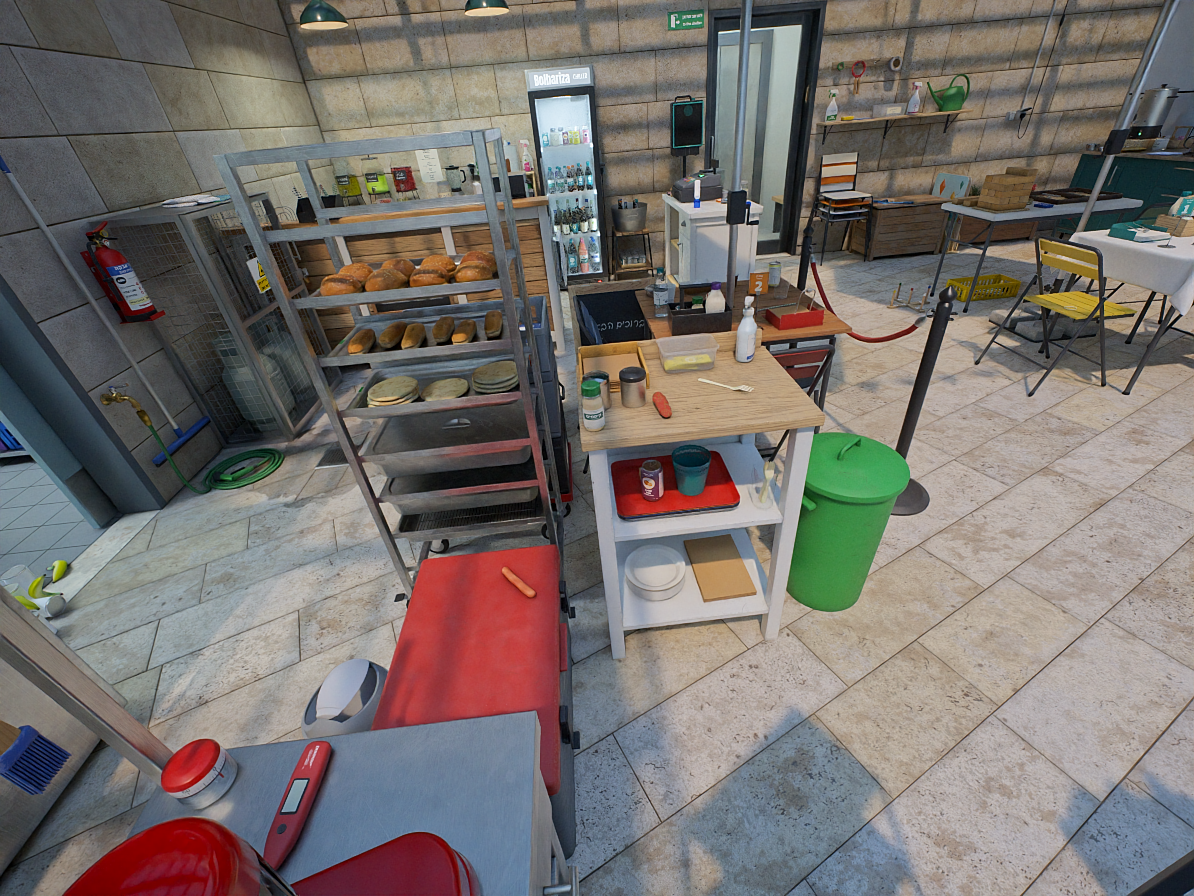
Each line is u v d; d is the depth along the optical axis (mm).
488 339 1475
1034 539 2012
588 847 1278
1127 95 5255
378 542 2287
